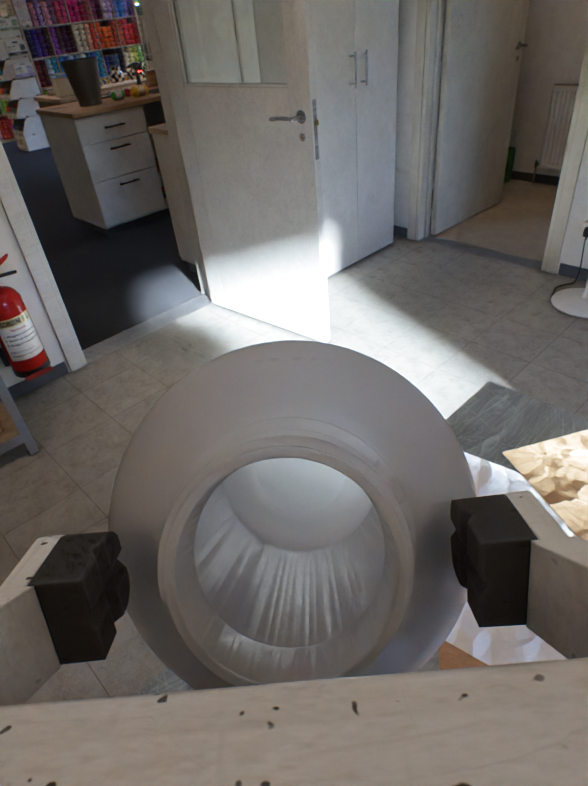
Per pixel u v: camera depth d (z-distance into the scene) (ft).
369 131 10.093
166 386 8.284
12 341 7.475
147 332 9.746
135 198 14.086
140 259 12.692
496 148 12.487
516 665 0.181
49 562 0.311
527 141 14.341
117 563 0.353
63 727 0.174
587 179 9.011
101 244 13.786
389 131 10.493
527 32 13.130
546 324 8.745
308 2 6.113
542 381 7.541
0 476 6.953
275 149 7.440
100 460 7.031
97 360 9.103
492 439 2.477
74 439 7.434
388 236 11.804
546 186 14.334
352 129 9.757
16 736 0.172
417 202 11.606
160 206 14.683
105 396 8.213
